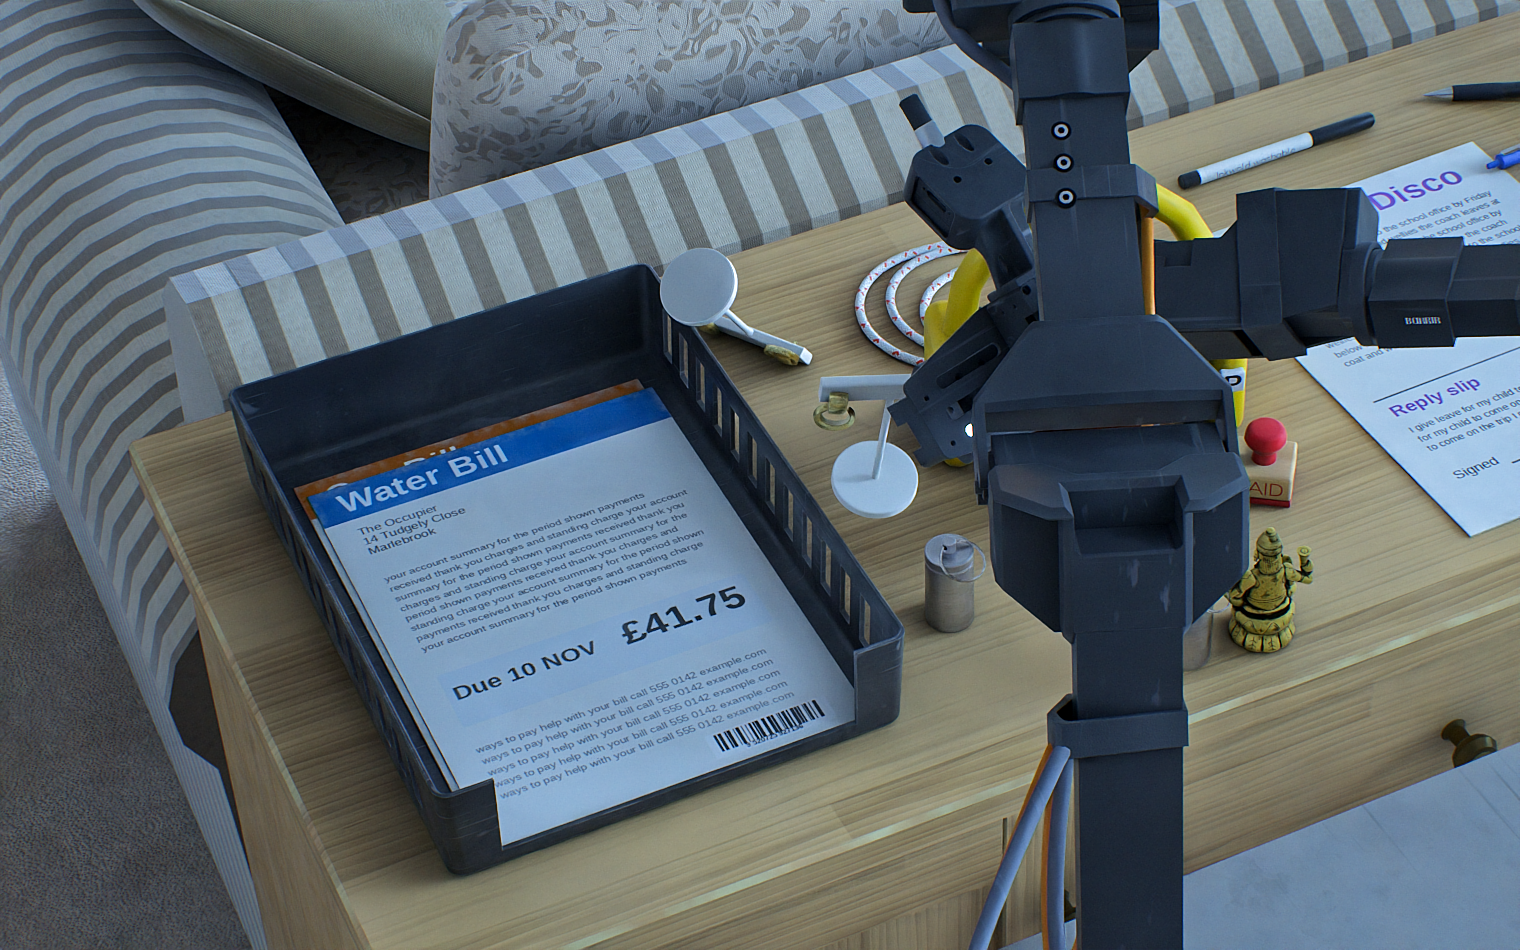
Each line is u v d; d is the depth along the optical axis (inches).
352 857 66.61
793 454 75.07
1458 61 85.23
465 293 81.47
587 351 77.10
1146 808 51.12
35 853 109.64
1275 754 71.62
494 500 73.95
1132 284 52.54
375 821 67.30
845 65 88.47
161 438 76.43
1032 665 69.78
